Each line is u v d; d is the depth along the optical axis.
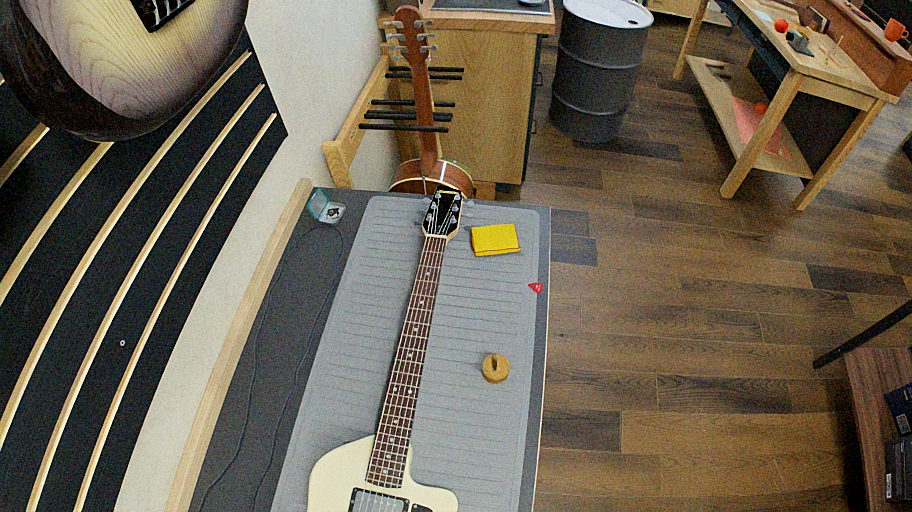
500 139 1.706
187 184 0.574
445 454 0.601
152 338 0.505
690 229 1.797
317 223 0.905
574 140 2.208
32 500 0.284
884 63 1.051
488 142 1.733
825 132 1.578
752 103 2.065
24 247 0.307
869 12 3.163
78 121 0.267
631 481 1.187
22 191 0.290
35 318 0.314
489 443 0.607
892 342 1.301
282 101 0.829
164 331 0.530
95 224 0.395
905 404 0.909
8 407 0.277
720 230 1.782
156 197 0.497
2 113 0.252
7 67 0.194
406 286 0.789
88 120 0.276
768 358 1.377
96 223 0.397
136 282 0.471
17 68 0.199
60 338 0.348
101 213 0.403
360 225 0.888
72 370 0.363
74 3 0.226
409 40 0.916
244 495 0.565
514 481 0.567
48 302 0.332
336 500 0.524
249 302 0.756
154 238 0.505
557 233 1.830
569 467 1.242
